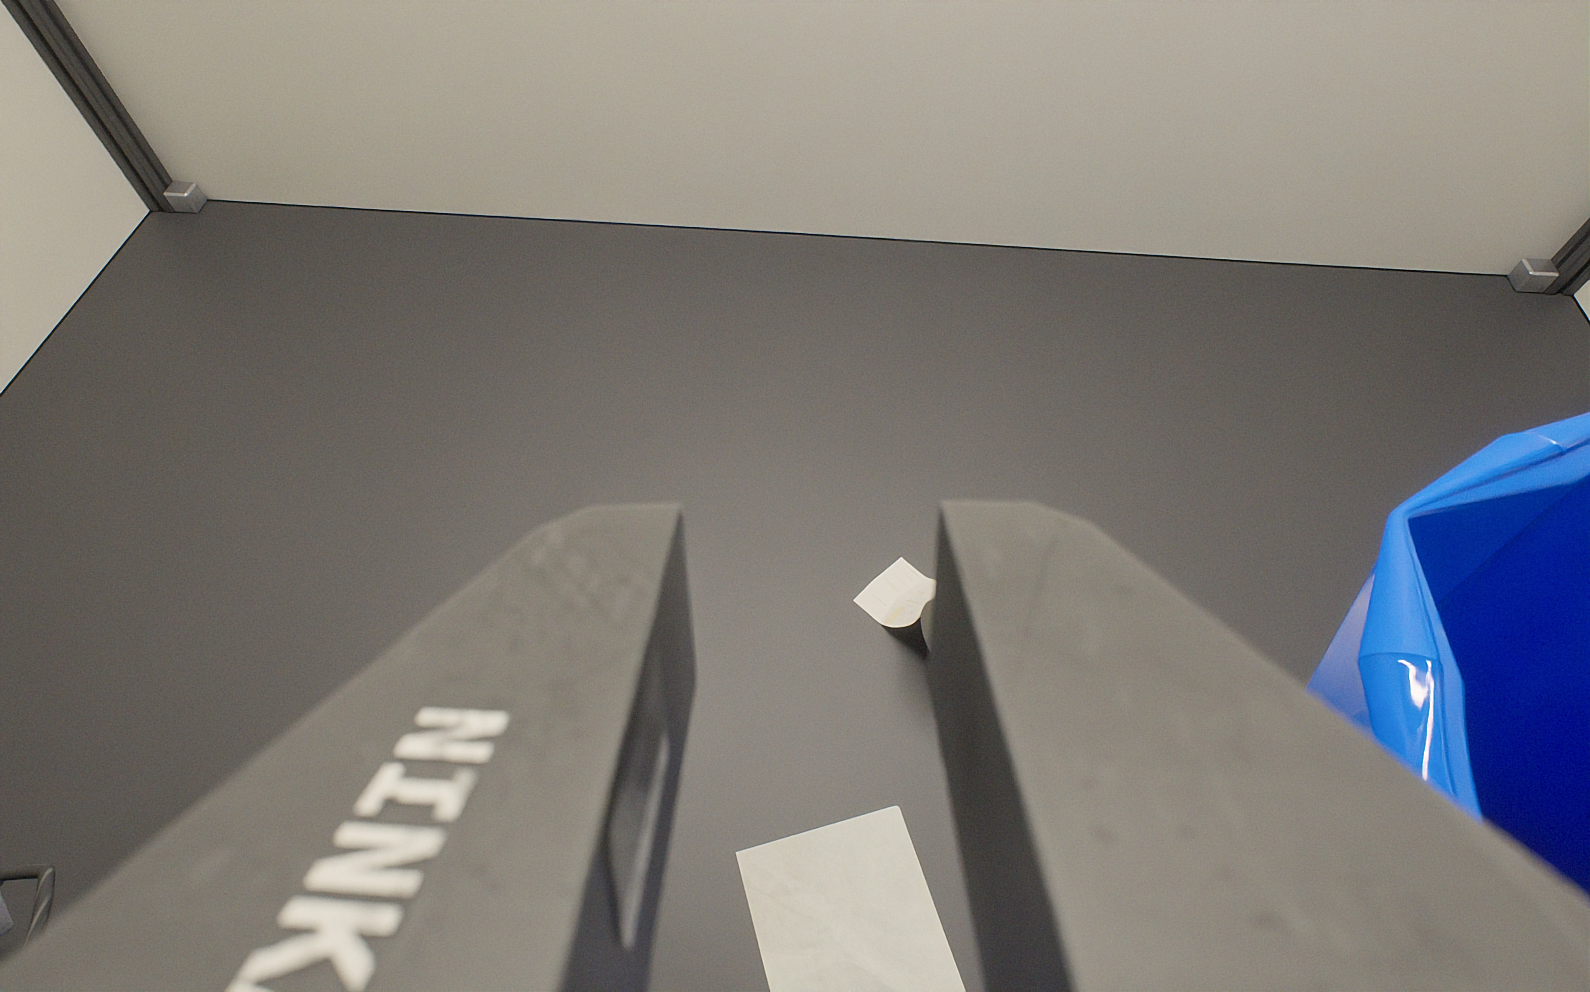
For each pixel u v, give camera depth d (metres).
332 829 0.059
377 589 0.504
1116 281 0.654
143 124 0.660
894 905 0.406
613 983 0.062
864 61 0.569
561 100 0.612
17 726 0.457
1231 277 0.656
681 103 0.605
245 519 0.532
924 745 0.451
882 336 0.621
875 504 0.537
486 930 0.052
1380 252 0.650
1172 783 0.060
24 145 0.595
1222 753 0.062
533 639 0.076
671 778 0.088
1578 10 0.508
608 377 0.598
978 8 0.536
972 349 0.613
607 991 0.060
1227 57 0.546
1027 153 0.611
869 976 0.389
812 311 0.635
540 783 0.062
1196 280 0.654
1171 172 0.613
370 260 0.669
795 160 0.633
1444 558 0.232
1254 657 0.072
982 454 0.560
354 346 0.616
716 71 0.584
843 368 0.603
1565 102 0.551
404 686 0.072
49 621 0.492
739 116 0.609
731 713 0.461
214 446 0.565
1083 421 0.575
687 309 0.637
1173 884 0.053
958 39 0.552
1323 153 0.591
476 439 0.567
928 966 0.392
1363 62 0.541
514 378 0.598
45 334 0.620
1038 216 0.652
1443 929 0.050
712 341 0.618
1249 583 0.505
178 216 0.700
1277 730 0.064
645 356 0.610
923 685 0.470
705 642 0.484
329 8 0.574
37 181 0.606
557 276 0.658
